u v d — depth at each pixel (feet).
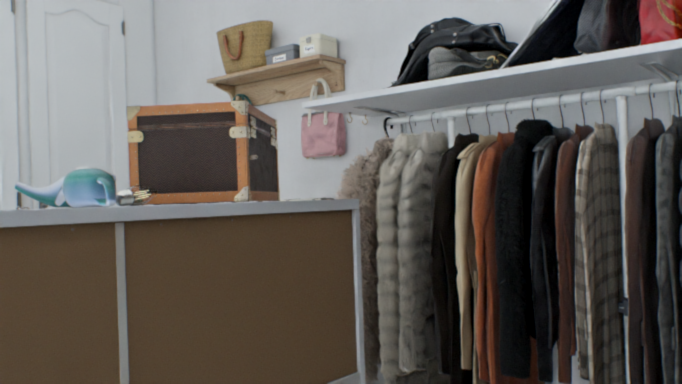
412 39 7.920
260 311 3.824
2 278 2.703
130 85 10.803
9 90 9.194
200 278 3.493
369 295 6.426
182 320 3.394
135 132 3.994
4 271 2.710
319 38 8.275
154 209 3.253
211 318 3.542
